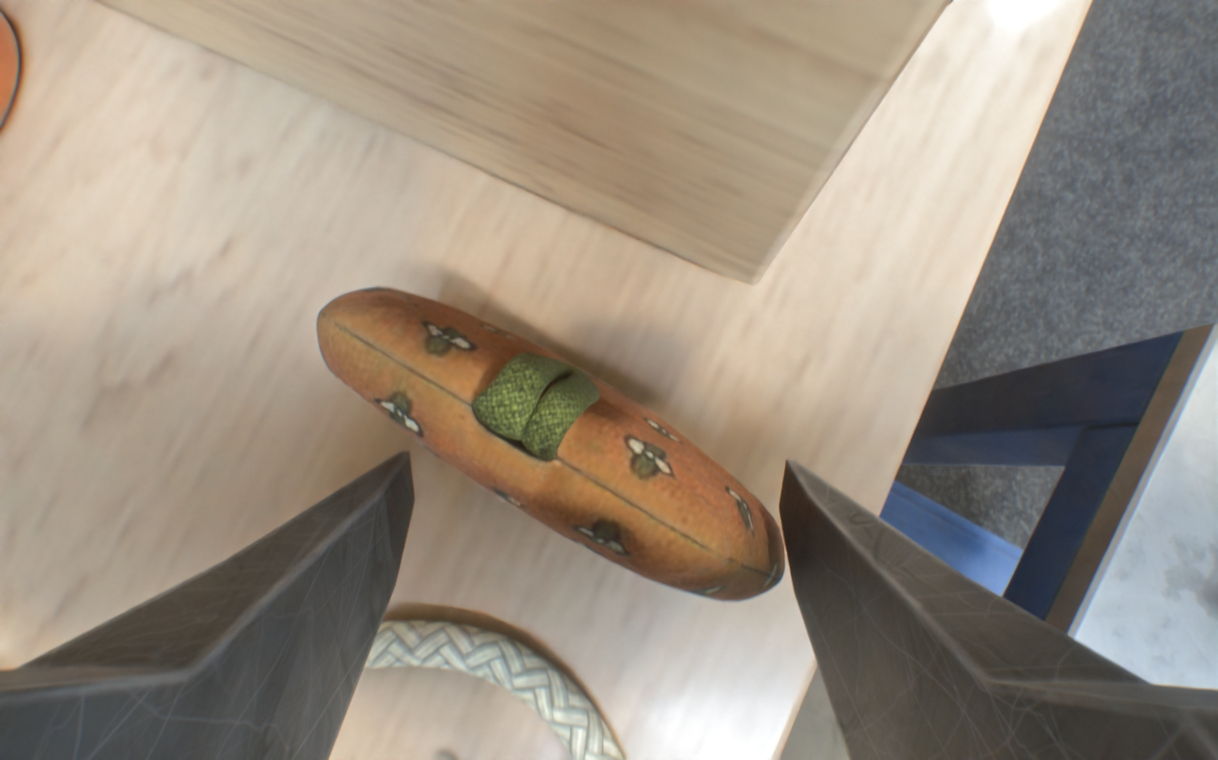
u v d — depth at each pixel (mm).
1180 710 51
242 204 207
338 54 156
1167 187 1077
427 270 203
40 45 214
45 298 205
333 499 104
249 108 210
